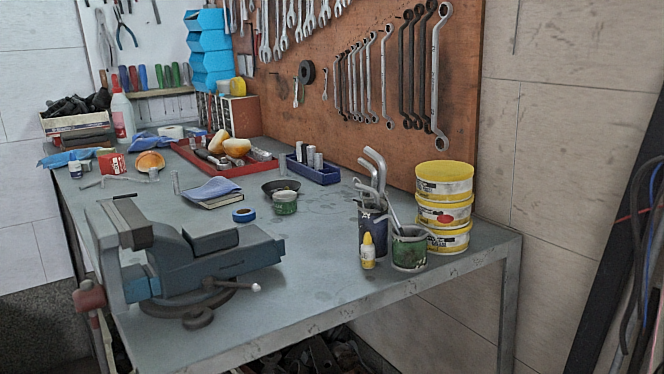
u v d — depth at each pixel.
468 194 0.929
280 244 0.917
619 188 0.850
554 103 0.917
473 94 1.041
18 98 1.975
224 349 0.721
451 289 1.266
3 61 1.922
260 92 1.918
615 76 0.818
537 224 1.004
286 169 1.477
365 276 0.898
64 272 2.224
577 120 0.887
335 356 1.588
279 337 0.766
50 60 1.998
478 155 1.096
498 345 1.146
